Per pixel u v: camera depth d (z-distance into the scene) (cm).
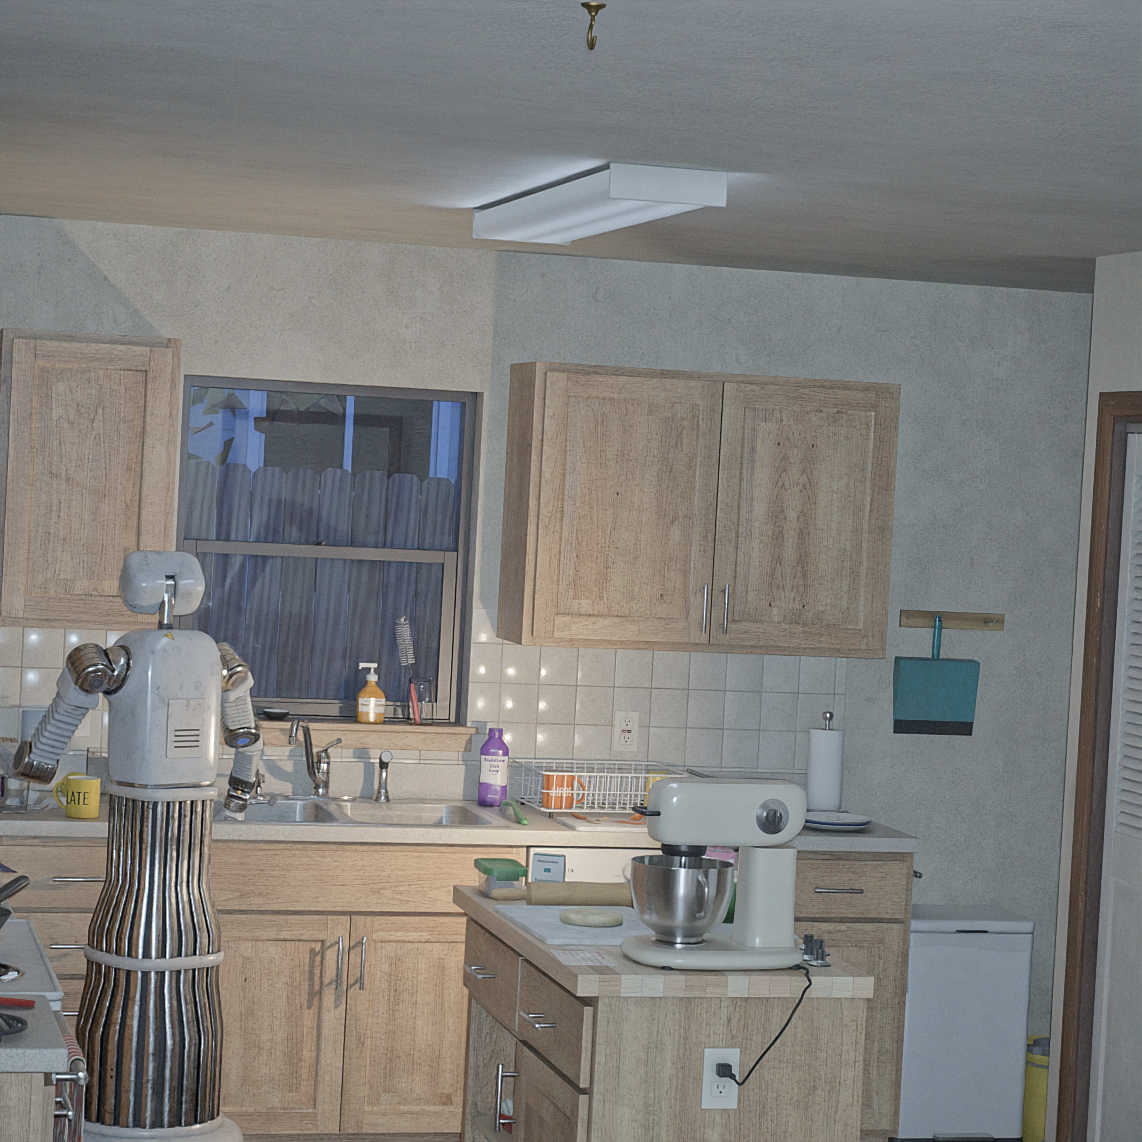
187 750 683.8
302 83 463.0
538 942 570.9
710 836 552.8
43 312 771.3
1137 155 500.8
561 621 777.4
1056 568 848.0
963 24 369.7
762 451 789.6
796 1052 549.4
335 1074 737.4
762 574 791.2
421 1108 743.8
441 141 535.6
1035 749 848.9
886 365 831.8
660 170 557.5
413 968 741.4
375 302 793.6
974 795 844.7
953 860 844.0
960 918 814.1
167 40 422.6
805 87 436.2
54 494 742.2
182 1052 680.6
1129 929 690.5
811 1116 550.7
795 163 541.1
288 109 498.8
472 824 777.7
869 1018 773.9
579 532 777.7
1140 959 684.3
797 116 471.3
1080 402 847.5
